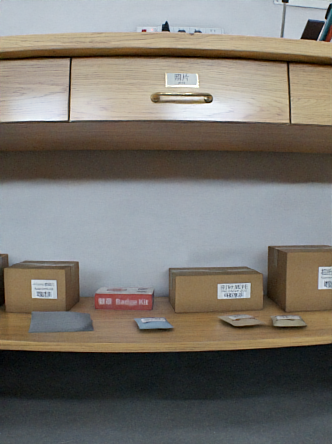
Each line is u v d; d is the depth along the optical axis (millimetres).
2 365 1303
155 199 1551
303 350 1475
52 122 998
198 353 1478
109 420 974
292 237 1583
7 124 995
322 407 1015
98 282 1541
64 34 931
